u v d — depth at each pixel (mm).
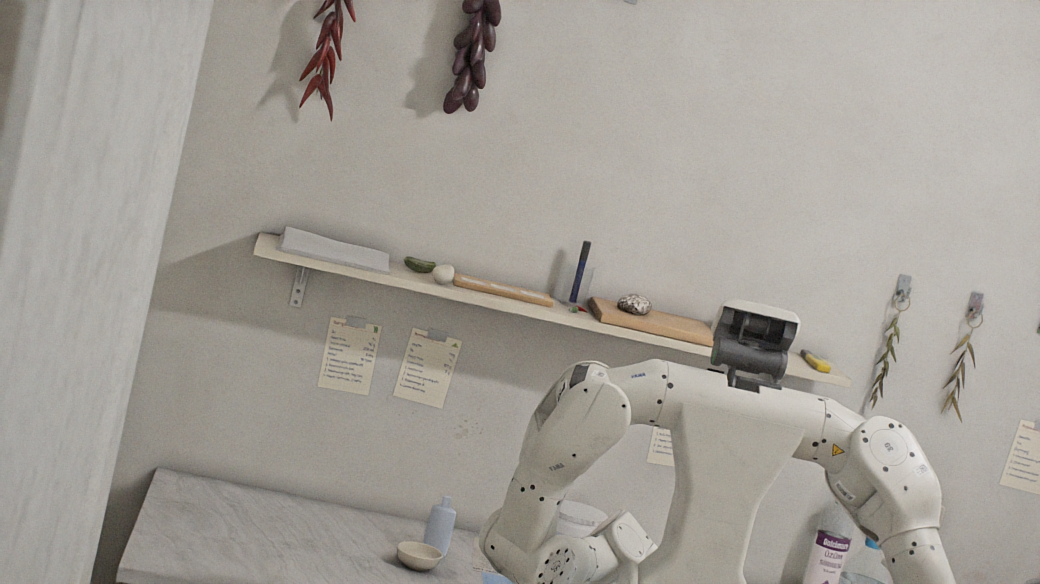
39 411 1443
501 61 3495
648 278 3605
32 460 1466
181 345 3548
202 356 3556
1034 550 3792
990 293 3674
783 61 3543
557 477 2662
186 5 1816
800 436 2664
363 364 3586
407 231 3543
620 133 3543
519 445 3649
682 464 2667
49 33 1106
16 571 1521
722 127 3558
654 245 3592
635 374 2653
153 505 3350
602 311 3441
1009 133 3612
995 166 3623
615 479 3680
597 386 2614
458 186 3535
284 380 3580
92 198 1463
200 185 3490
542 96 3515
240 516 3409
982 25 3564
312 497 3632
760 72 3544
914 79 3573
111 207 1585
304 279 3540
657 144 3553
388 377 3597
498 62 3495
